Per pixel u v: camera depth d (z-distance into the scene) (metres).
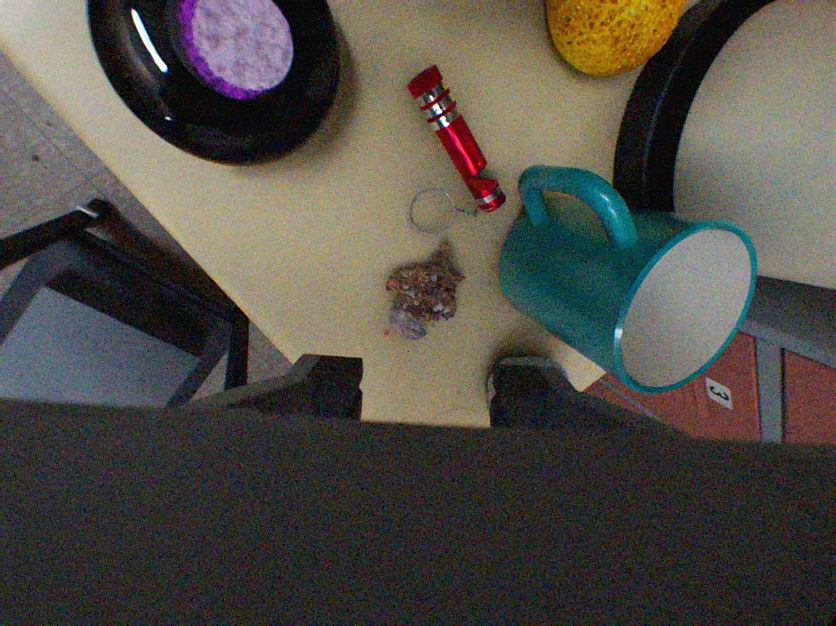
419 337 0.226
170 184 0.169
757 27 0.193
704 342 0.195
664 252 0.151
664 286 0.219
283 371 1.207
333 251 0.205
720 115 0.196
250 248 0.190
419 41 0.183
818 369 0.299
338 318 0.219
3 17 0.133
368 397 0.245
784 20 0.184
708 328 0.196
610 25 0.180
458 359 0.258
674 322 0.211
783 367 0.334
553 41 0.199
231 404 0.067
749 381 0.372
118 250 0.783
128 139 0.159
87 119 0.152
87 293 0.717
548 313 0.202
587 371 0.307
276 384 0.078
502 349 0.268
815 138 0.166
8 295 0.737
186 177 0.171
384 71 0.182
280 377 0.082
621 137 0.236
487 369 0.270
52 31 0.140
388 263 0.217
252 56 0.128
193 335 0.844
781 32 0.182
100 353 0.721
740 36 0.198
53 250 0.724
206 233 0.181
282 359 1.192
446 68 0.191
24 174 0.837
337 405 0.085
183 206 0.174
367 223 0.205
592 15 0.178
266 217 0.188
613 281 0.161
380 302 0.224
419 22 0.180
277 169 0.182
